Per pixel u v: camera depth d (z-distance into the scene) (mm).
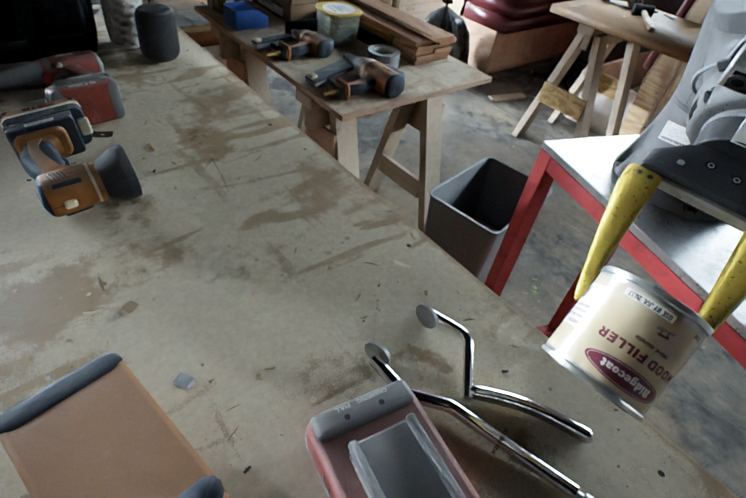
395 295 630
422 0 4126
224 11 1836
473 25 3698
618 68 3432
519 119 3242
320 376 527
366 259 675
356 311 602
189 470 300
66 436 307
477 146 2896
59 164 679
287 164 833
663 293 288
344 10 1760
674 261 766
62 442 304
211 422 474
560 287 2047
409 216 2303
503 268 1240
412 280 654
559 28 4055
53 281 585
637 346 288
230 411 485
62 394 327
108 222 674
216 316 572
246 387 507
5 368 493
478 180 1900
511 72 3883
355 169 1716
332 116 1583
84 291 578
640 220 841
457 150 2832
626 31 2272
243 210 726
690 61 813
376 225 735
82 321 546
